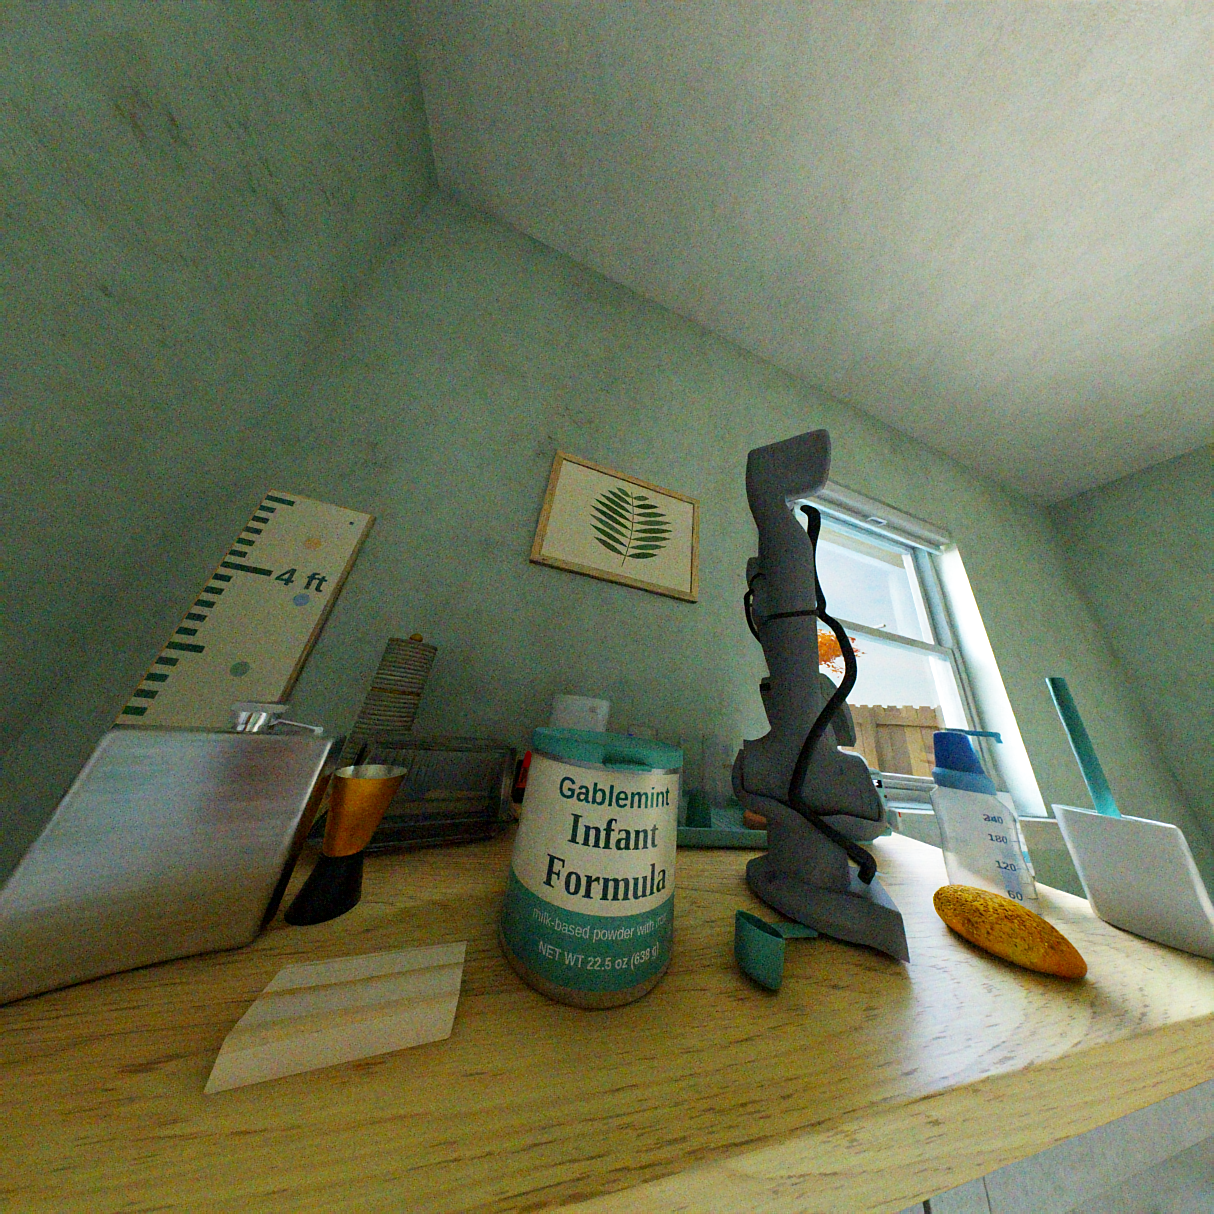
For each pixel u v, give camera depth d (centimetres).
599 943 14.5
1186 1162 17.5
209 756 15.0
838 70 69.3
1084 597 153.1
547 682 58.1
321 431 59.2
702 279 104.4
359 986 12.1
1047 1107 13.4
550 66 73.0
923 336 111.3
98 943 12.4
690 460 90.8
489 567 61.5
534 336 86.1
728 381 110.7
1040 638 125.3
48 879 11.8
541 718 55.8
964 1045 14.5
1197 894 26.0
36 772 36.3
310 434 58.4
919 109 72.3
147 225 38.2
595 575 66.6
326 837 18.1
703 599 76.2
